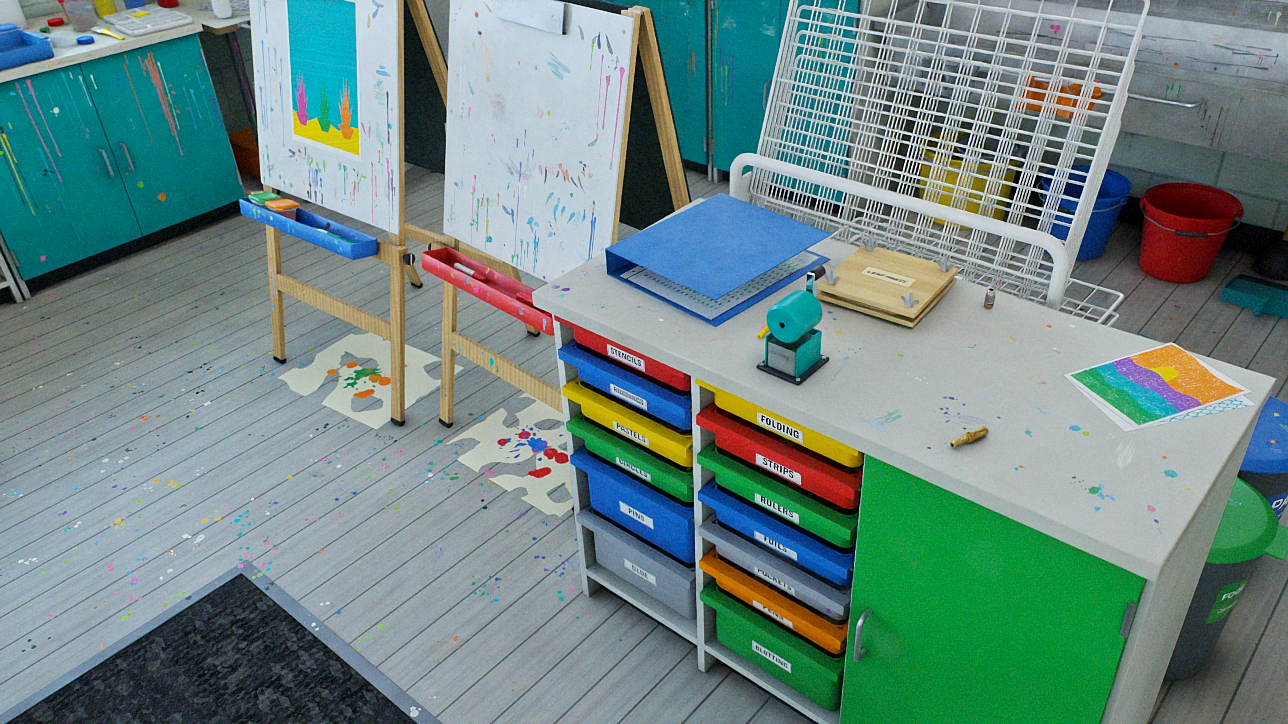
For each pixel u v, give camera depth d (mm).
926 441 1443
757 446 1661
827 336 1680
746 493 1775
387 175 2605
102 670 2210
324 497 2644
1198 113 2928
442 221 3980
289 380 3102
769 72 3723
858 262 1817
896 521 1521
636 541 2080
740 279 1742
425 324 3340
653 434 1838
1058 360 1594
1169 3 3300
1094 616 1357
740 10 3686
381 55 2496
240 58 3931
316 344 3267
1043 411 1489
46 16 3818
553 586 2347
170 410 2999
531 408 2927
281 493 2665
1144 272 3412
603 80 2122
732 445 1741
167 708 2119
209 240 3925
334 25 2573
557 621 2260
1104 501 1326
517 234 2435
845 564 1664
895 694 1708
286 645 2240
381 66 2506
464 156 2507
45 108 3415
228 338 3321
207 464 2781
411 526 2537
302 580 2401
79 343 3335
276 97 2804
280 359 3166
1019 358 1603
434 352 3197
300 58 2693
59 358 3264
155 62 3629
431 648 2213
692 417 1765
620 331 1724
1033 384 1545
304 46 2669
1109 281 3374
